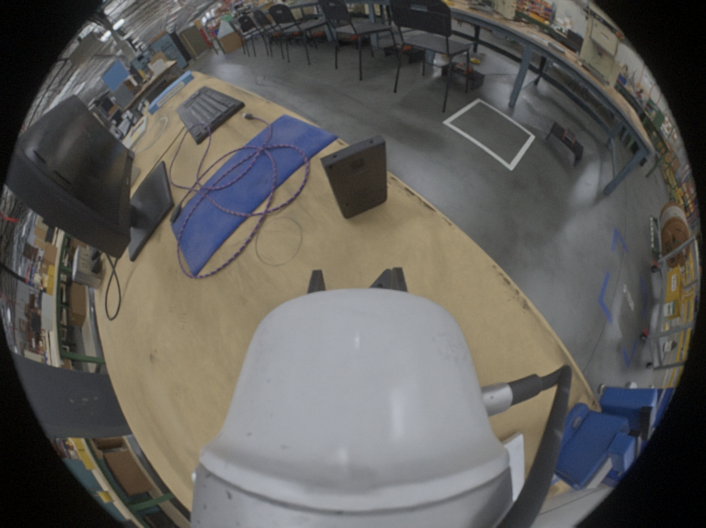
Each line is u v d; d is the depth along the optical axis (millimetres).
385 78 1533
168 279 286
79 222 130
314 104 1515
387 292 64
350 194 220
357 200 234
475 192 1065
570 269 829
